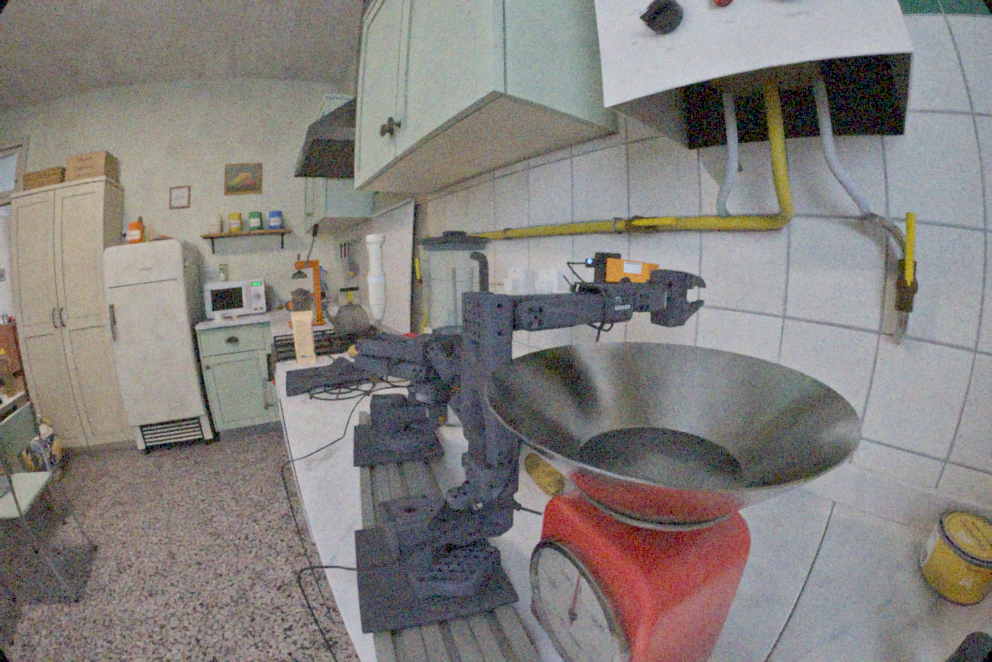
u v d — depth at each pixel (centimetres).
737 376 25.1
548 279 82.9
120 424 179.3
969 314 21.3
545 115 58.0
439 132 66.8
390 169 93.3
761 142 43.2
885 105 25.4
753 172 45.4
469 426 32.8
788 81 30.5
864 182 31.7
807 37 19.3
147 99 179.8
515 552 38.2
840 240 36.3
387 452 52.4
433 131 66.0
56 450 124.0
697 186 54.0
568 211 79.6
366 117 104.5
